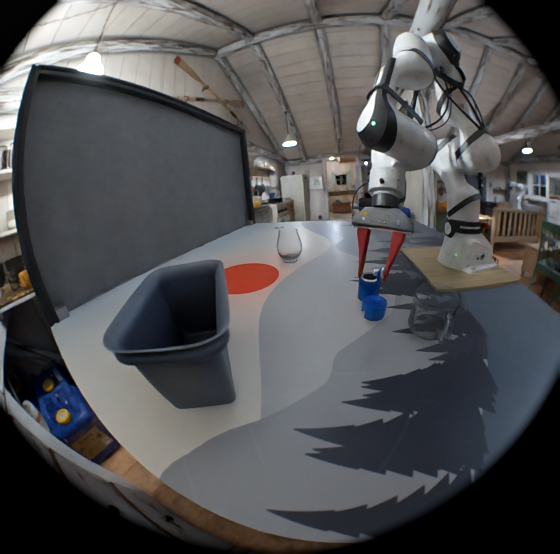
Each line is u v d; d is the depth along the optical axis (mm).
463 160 310
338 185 7941
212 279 311
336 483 66
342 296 403
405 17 903
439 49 195
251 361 252
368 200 1901
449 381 130
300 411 162
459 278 331
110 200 525
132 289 513
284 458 104
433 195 1007
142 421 128
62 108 263
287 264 635
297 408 167
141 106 577
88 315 343
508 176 2555
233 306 413
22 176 183
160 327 223
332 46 1817
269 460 102
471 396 90
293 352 264
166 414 149
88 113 363
